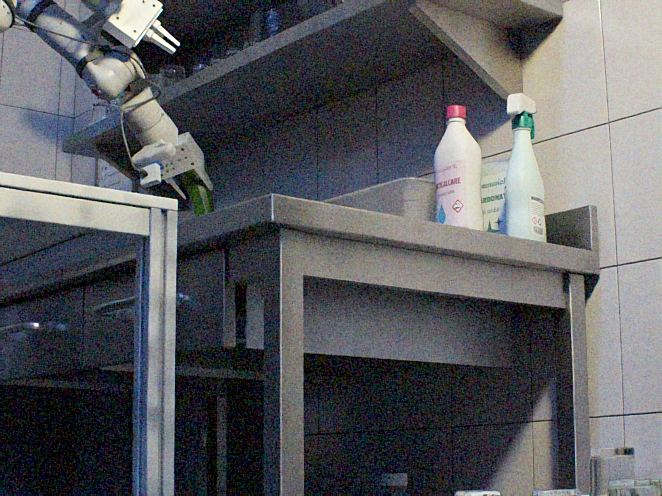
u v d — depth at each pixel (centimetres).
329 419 254.4
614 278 200.3
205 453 277.9
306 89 256.0
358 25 219.7
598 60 208.3
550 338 209.7
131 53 215.0
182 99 261.7
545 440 207.6
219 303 172.0
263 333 174.1
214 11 289.5
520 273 193.2
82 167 359.5
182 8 287.2
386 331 189.5
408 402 236.1
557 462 204.9
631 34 203.1
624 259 199.1
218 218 168.7
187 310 178.5
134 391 151.9
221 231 167.7
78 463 340.1
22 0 216.6
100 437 331.5
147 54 308.0
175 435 301.0
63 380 243.2
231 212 166.3
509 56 220.0
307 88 255.3
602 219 203.8
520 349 214.9
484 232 184.8
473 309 202.9
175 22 296.1
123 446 320.9
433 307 196.9
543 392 209.4
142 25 210.8
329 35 224.6
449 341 198.1
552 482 205.1
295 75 247.0
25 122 357.5
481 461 218.9
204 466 277.6
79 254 169.7
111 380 242.5
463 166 204.1
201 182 233.6
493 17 215.8
